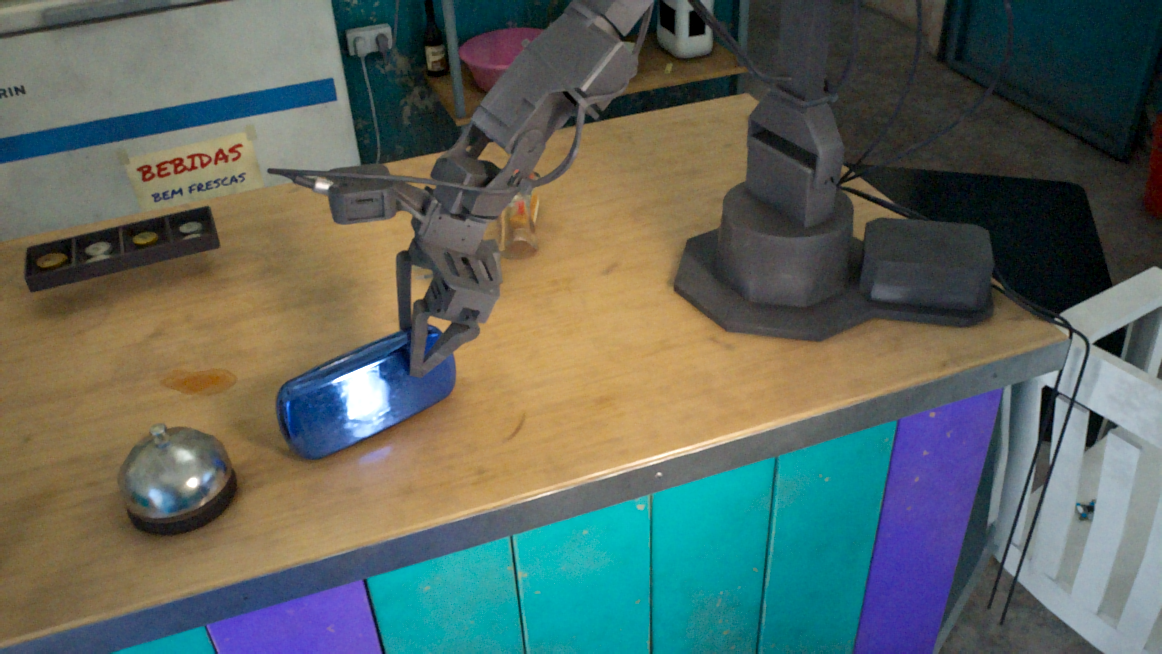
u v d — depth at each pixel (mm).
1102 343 2340
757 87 3668
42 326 992
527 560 852
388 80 3067
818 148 868
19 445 845
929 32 3849
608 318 958
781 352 902
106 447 838
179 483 737
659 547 910
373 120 3120
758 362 892
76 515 774
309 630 808
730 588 982
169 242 1024
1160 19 2805
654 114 1335
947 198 2933
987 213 2853
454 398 871
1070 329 911
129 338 967
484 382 887
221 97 2357
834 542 994
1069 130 3236
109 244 1045
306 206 1170
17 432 859
